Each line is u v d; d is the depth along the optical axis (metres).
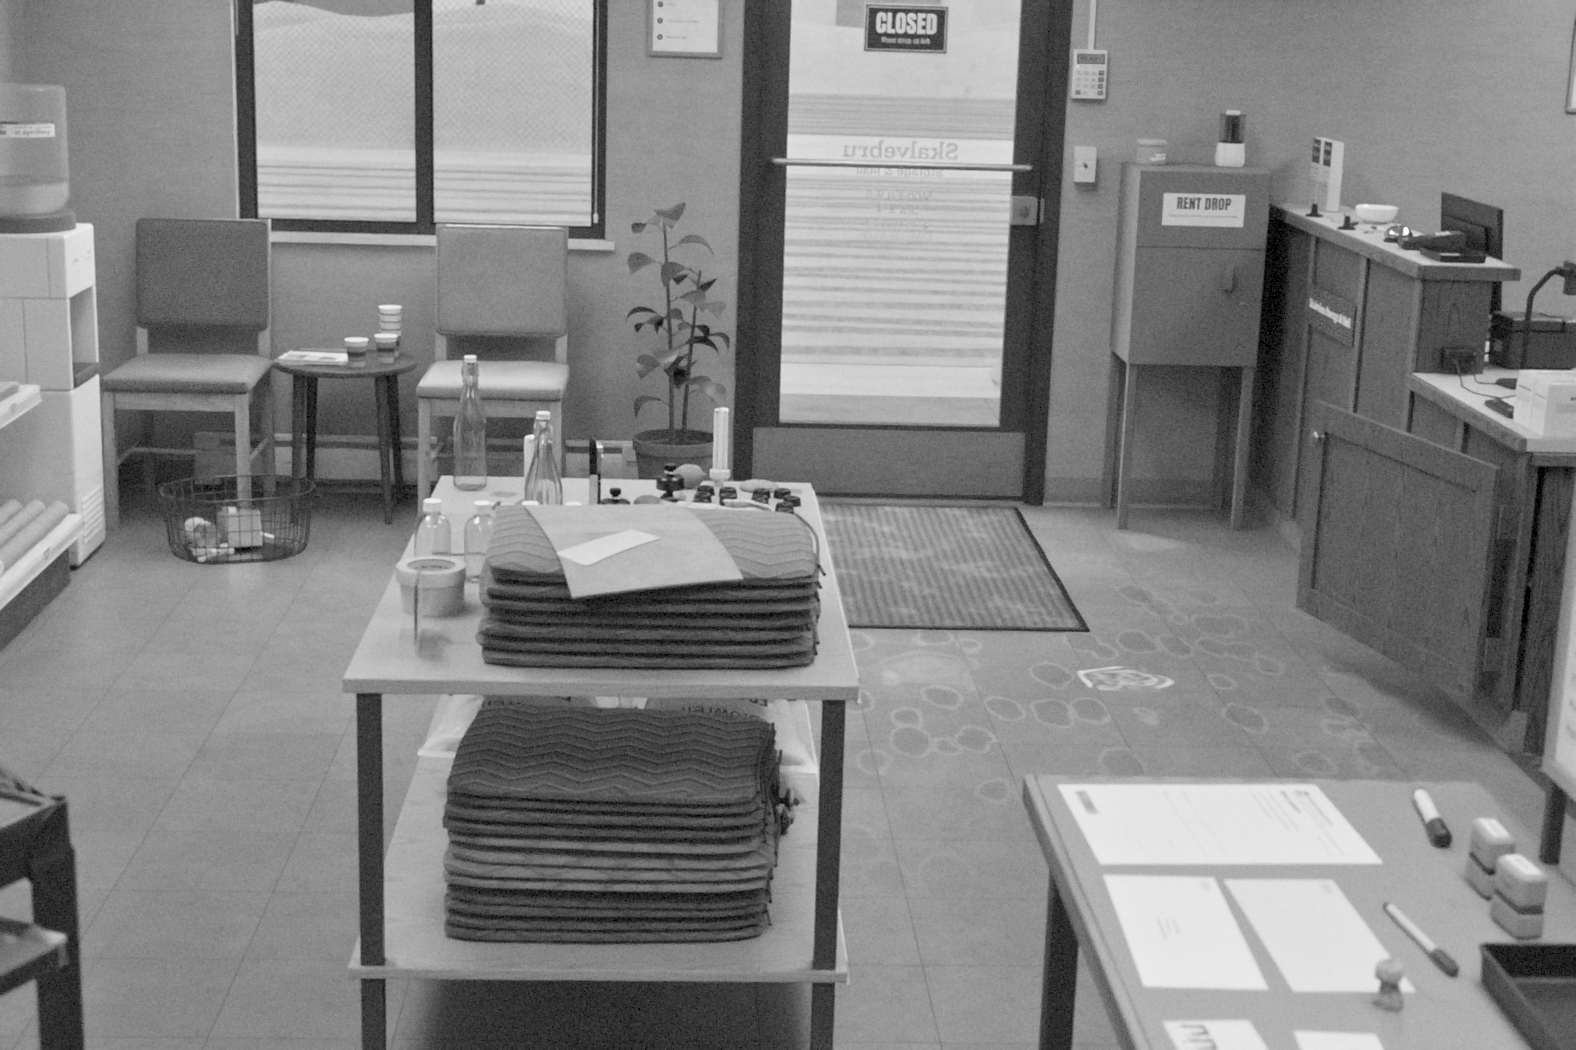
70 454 6.436
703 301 7.155
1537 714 5.332
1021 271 7.573
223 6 7.205
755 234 7.460
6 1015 3.795
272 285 7.422
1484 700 5.507
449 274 7.304
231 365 7.103
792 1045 3.777
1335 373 6.745
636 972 3.439
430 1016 3.840
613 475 7.559
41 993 1.870
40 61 7.219
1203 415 7.672
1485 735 5.468
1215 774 5.138
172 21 7.209
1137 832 2.256
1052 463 7.687
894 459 7.705
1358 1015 1.869
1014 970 4.089
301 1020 3.810
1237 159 7.335
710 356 7.545
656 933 3.536
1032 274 7.577
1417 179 7.514
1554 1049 1.767
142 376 6.901
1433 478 5.445
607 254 7.449
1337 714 5.590
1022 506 7.690
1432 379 5.910
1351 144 7.476
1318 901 2.098
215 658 5.752
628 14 7.269
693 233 7.446
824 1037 3.487
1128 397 7.311
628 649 3.381
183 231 7.248
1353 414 5.783
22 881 4.341
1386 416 6.250
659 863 3.511
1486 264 5.969
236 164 7.343
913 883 4.467
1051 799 2.340
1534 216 7.562
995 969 4.091
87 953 4.039
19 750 5.049
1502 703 5.323
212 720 5.287
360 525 7.147
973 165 7.407
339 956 4.059
